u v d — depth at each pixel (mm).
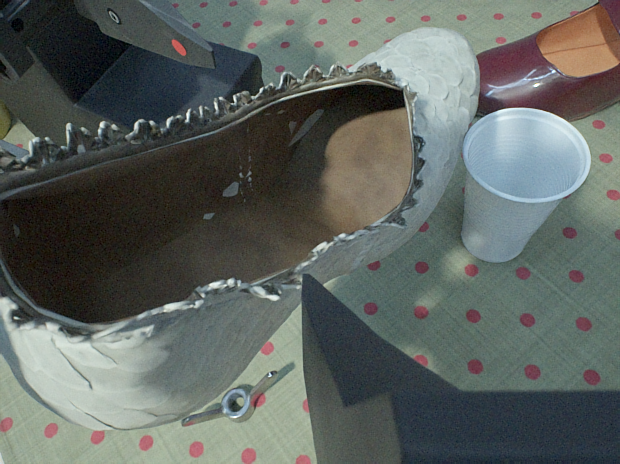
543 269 354
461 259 367
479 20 494
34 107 378
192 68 336
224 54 339
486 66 414
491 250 343
